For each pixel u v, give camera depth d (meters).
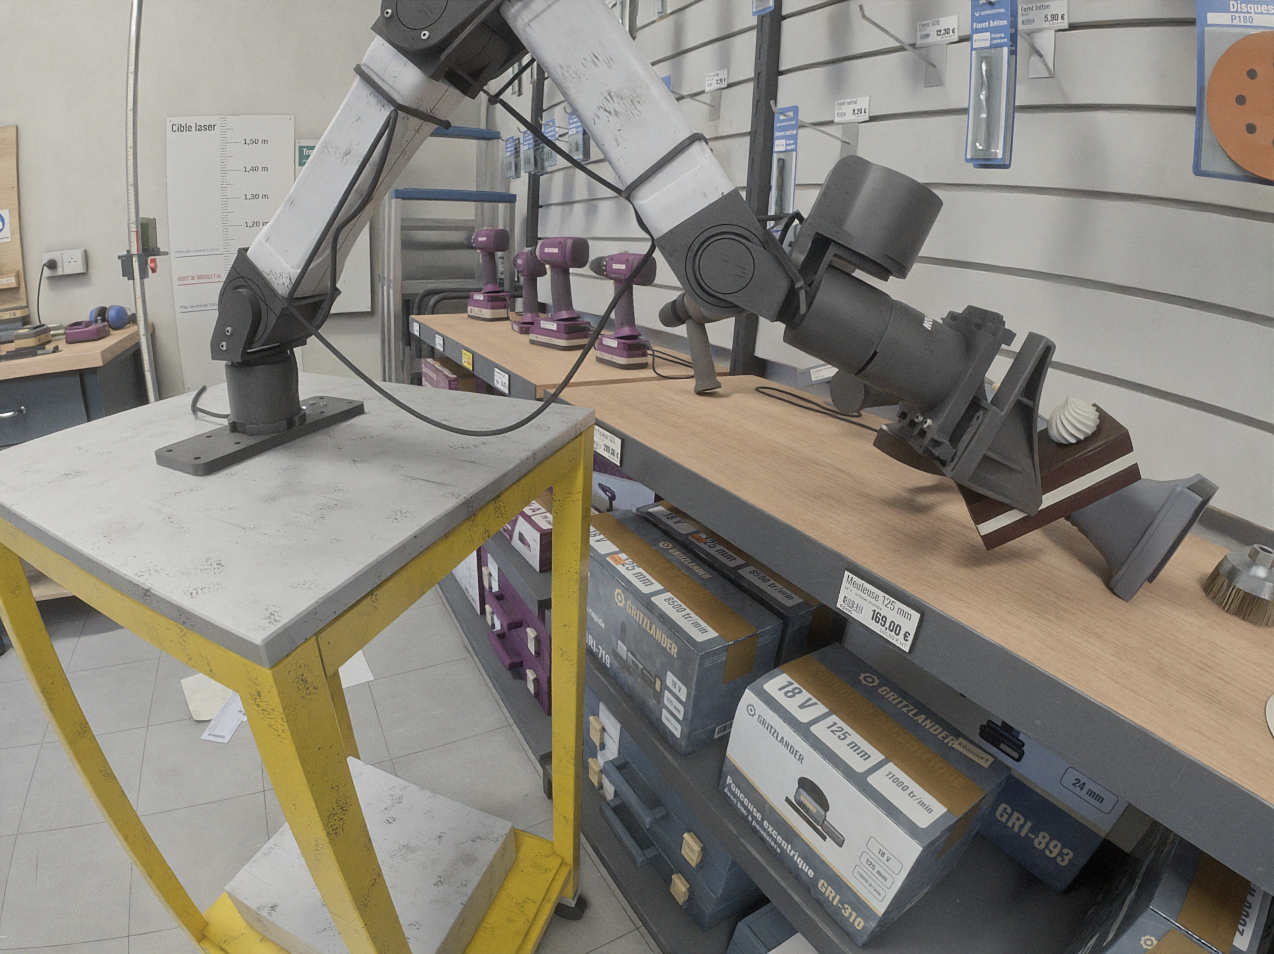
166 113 1.569
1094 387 0.553
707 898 0.762
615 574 0.788
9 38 1.163
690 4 1.023
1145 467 0.512
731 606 0.726
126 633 1.492
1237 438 0.423
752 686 0.582
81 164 1.472
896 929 0.462
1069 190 0.544
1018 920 0.448
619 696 0.796
